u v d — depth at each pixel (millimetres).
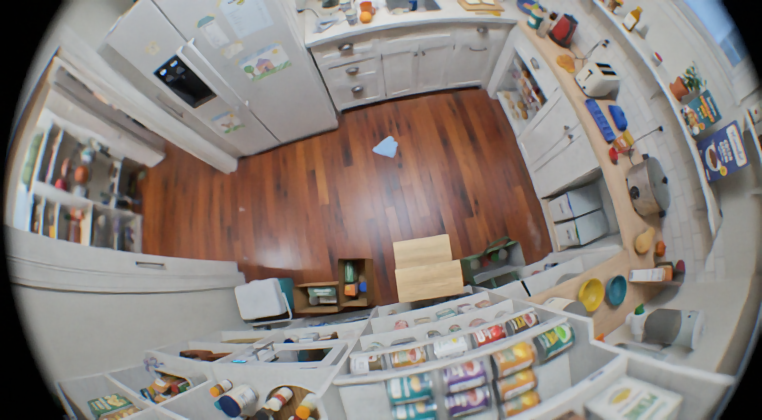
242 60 985
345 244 1815
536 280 1205
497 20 1186
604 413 191
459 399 446
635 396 170
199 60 841
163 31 550
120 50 445
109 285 521
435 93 2068
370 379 519
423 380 476
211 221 1923
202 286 1250
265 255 1826
